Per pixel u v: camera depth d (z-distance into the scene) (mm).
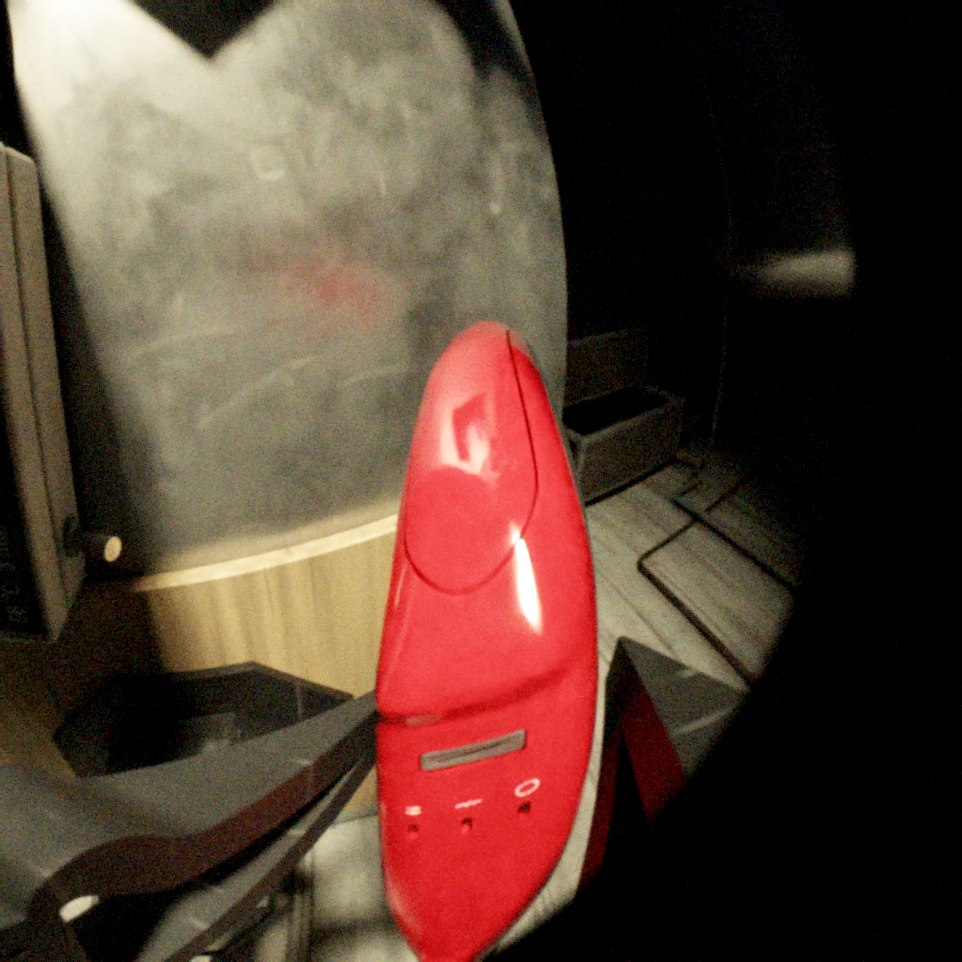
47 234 266
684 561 308
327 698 233
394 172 230
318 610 240
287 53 235
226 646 252
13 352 206
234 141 245
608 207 884
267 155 242
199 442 261
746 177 290
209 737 227
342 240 239
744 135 263
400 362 237
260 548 259
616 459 614
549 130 916
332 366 244
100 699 261
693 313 790
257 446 255
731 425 492
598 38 813
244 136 243
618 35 780
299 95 236
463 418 66
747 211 308
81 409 271
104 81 254
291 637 244
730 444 438
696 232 541
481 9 205
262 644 248
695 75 380
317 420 248
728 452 424
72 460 274
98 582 276
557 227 209
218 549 263
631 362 745
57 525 234
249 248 248
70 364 270
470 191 221
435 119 222
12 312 209
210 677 246
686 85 430
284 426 252
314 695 235
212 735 228
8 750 295
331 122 234
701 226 508
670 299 827
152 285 259
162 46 247
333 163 236
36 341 233
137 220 257
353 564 234
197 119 247
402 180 229
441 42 215
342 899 155
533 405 59
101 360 267
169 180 253
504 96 209
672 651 179
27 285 228
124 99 253
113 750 264
